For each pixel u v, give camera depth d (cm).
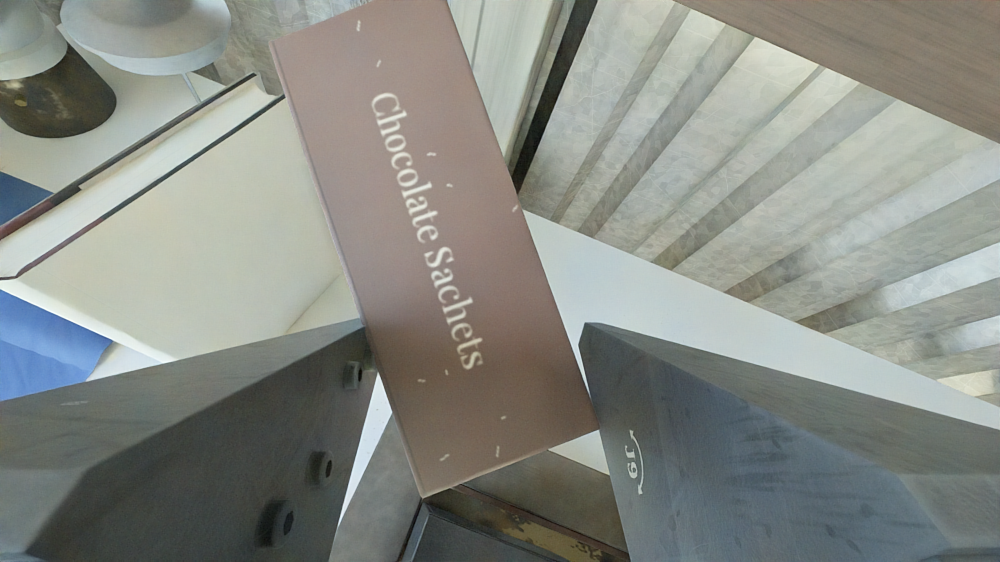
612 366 9.5
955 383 59.8
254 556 5.1
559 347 10.1
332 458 7.0
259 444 5.1
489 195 10.2
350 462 9.0
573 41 35.7
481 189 10.2
